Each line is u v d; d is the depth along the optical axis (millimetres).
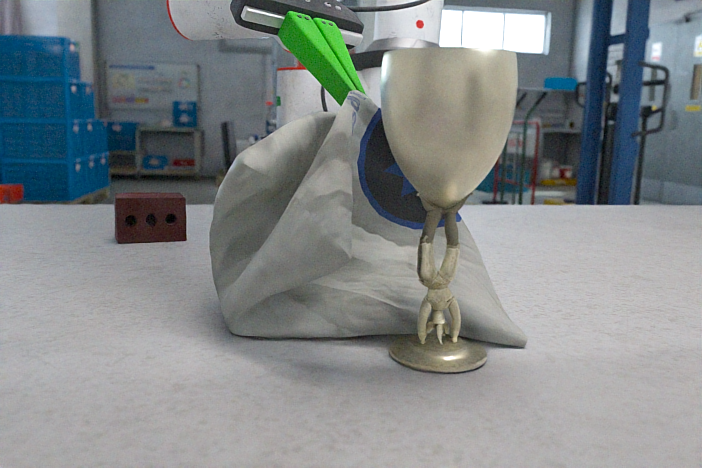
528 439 309
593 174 3820
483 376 383
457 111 350
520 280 613
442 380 375
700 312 524
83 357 395
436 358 394
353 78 485
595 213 1072
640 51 3317
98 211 952
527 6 10056
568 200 4463
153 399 340
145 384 359
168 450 290
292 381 368
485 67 348
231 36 754
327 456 289
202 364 389
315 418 324
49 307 491
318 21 525
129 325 456
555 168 9968
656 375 391
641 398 358
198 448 292
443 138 356
